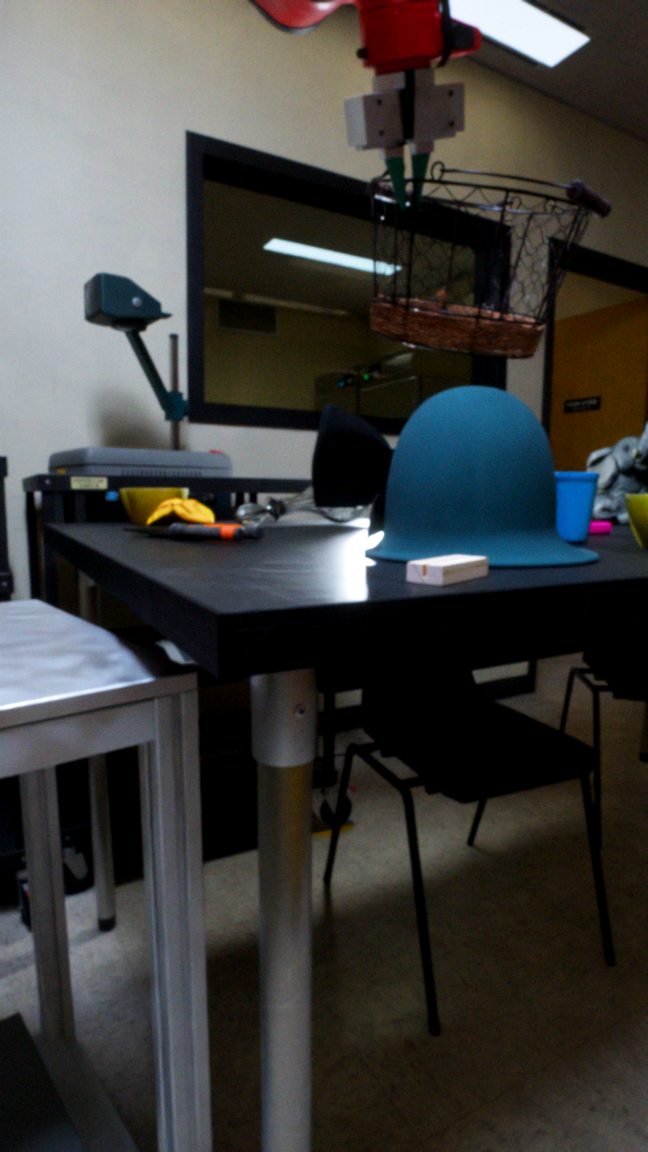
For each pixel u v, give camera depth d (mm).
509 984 1238
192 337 2107
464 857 1693
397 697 1522
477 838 1789
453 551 589
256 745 448
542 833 1816
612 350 3703
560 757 1265
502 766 1224
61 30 1809
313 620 376
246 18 2065
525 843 1763
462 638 435
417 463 606
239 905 1479
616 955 1317
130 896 1502
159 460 1581
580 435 3937
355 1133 934
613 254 3063
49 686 488
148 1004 1175
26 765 456
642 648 1739
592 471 1630
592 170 2926
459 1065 1054
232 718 2242
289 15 666
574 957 1313
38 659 566
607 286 3935
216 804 1644
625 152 3021
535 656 564
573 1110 970
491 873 1619
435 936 1380
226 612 352
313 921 1427
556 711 2869
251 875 1600
